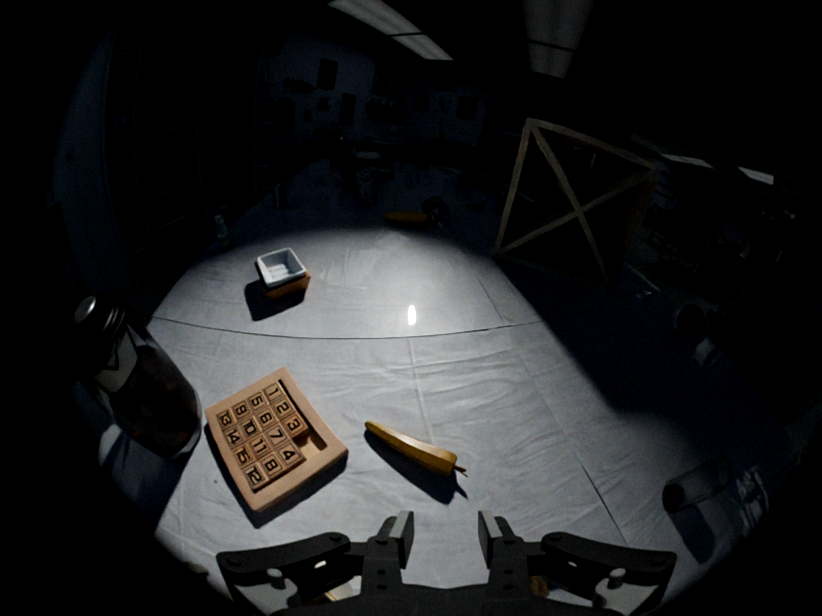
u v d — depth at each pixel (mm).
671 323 512
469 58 2994
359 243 627
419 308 453
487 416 275
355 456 193
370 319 401
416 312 442
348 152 1722
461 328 423
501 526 60
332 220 723
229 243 457
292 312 364
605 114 3923
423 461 190
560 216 605
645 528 81
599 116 4307
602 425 258
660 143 3967
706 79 900
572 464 205
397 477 182
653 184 480
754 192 2265
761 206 2363
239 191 1824
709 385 288
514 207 1242
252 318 319
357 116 3195
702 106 1351
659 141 3845
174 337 203
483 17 1599
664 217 3959
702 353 390
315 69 2094
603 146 490
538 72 2912
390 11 1608
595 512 133
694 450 164
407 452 198
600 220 802
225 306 314
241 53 1097
